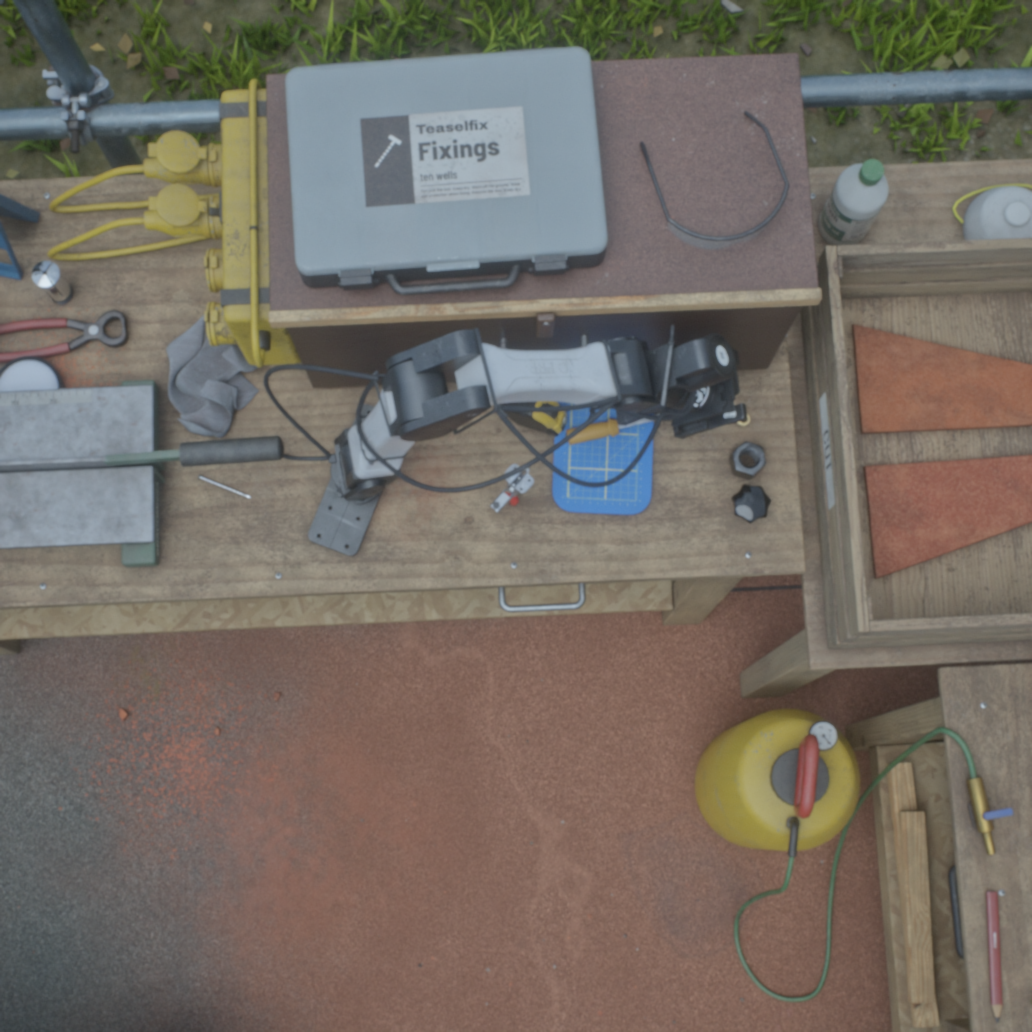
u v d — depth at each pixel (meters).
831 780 2.540
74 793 2.962
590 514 2.197
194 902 2.927
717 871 2.942
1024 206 2.269
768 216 1.920
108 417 2.141
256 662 3.008
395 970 2.907
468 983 2.904
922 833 2.665
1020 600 2.214
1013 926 2.146
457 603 2.808
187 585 2.176
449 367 1.821
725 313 1.971
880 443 2.254
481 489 2.202
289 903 2.928
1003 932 2.145
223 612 2.803
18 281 2.254
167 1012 2.891
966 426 2.247
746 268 1.948
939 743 2.742
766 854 2.948
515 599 2.810
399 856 2.944
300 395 2.226
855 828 2.957
